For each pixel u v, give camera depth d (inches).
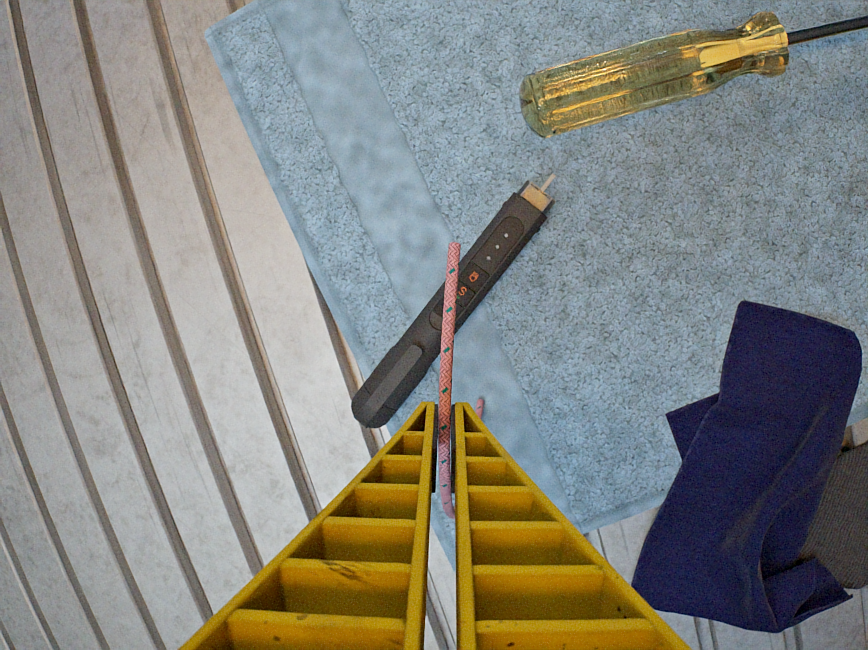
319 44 12.35
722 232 11.72
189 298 13.70
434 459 6.13
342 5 12.17
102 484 14.77
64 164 13.74
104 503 14.84
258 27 12.47
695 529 12.67
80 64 13.35
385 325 12.95
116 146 13.87
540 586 4.11
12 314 14.52
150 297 13.84
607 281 12.18
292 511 14.04
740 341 11.90
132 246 13.74
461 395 12.92
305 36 12.36
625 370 12.36
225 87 12.92
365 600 4.17
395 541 4.70
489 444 6.23
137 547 14.87
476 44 11.91
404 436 6.36
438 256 12.60
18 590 15.82
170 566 14.79
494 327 12.63
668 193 11.77
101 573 15.19
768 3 10.95
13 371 14.75
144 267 13.83
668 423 12.38
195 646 3.28
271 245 13.24
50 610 15.71
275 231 13.19
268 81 12.60
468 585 3.94
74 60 13.36
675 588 12.89
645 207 11.88
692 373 12.17
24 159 13.89
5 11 13.47
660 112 11.58
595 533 13.56
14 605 15.94
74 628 15.66
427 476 5.45
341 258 12.89
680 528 12.71
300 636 3.57
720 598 12.56
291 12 12.33
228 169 13.16
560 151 11.97
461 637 3.46
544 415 12.73
